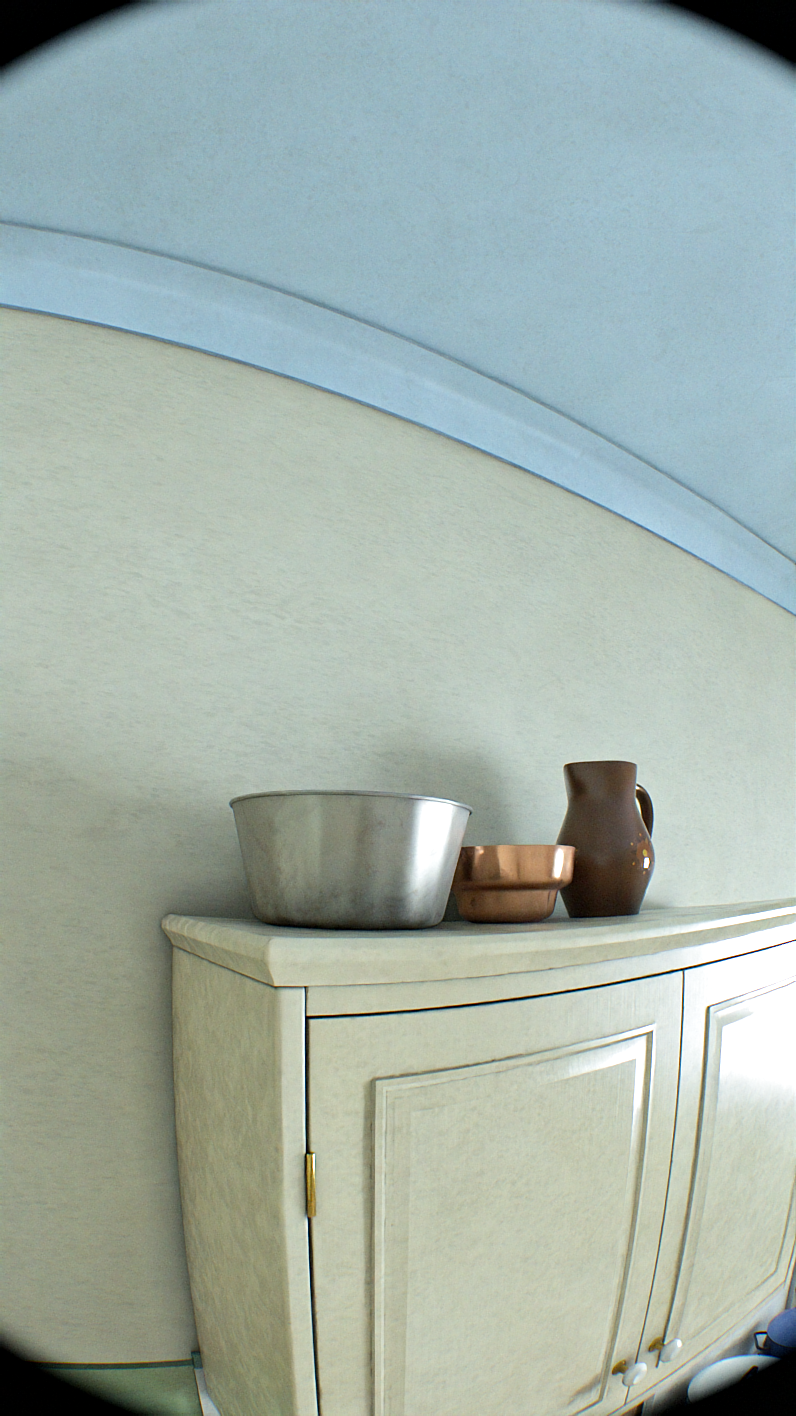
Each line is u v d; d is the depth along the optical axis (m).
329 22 0.393
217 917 0.636
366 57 0.442
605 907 0.756
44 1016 0.535
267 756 0.732
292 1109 0.353
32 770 0.592
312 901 0.506
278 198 0.638
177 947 0.598
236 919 0.620
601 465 1.151
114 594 0.679
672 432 1.063
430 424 0.983
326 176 0.609
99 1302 0.444
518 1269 0.391
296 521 0.823
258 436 0.823
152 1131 0.553
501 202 0.644
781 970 0.660
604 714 1.037
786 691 1.434
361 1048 0.388
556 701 0.985
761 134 0.464
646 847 0.771
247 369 0.839
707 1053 0.556
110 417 0.717
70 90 0.421
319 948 0.379
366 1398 0.296
